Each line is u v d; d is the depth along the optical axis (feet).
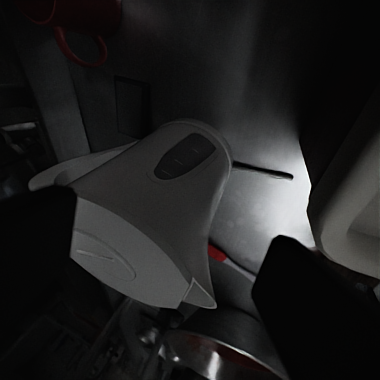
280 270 0.200
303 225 1.028
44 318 8.885
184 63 0.824
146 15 0.781
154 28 0.796
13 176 1.887
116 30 0.851
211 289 0.436
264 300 0.213
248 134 0.881
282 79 0.723
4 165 1.142
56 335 9.594
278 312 0.188
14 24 0.788
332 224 0.324
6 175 1.930
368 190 0.275
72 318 8.809
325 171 0.359
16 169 1.800
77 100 1.155
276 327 0.186
